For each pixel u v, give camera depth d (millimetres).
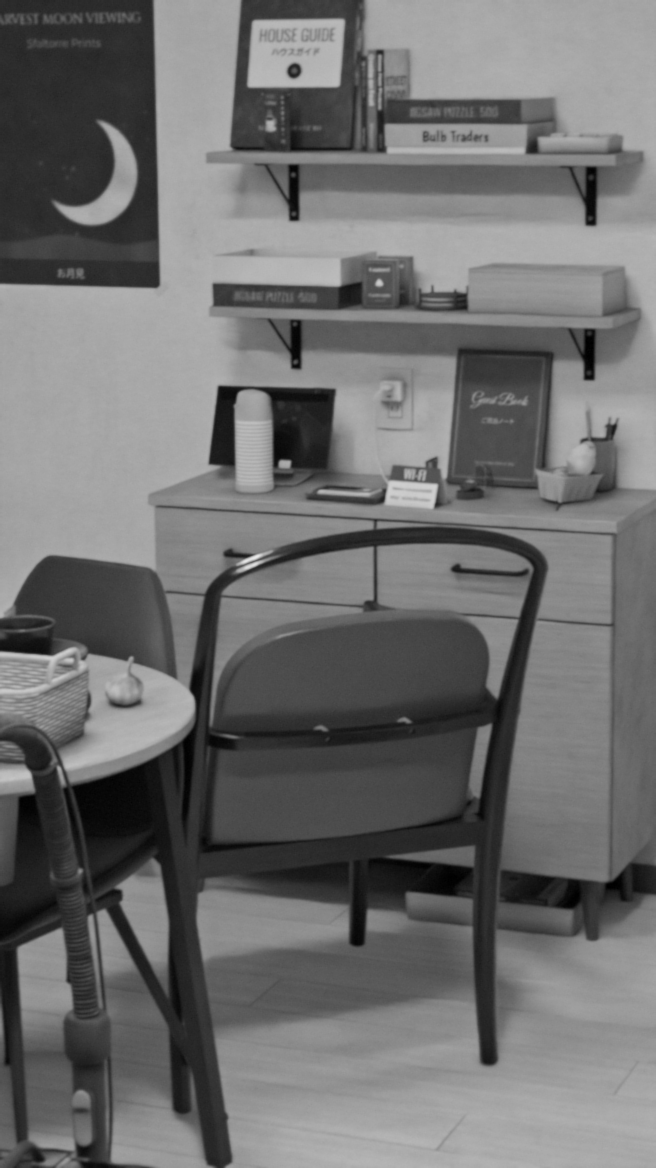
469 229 4933
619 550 4611
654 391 4857
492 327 4953
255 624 4866
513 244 4906
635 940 4788
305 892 5080
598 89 4787
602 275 4676
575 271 4695
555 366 4921
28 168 5259
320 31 4917
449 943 4783
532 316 4716
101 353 5279
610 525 4562
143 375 5252
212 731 3861
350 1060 4237
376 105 4806
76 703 3444
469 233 4934
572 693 4654
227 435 5018
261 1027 4384
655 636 4891
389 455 5084
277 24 4951
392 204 4981
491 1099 4074
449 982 4584
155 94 5122
